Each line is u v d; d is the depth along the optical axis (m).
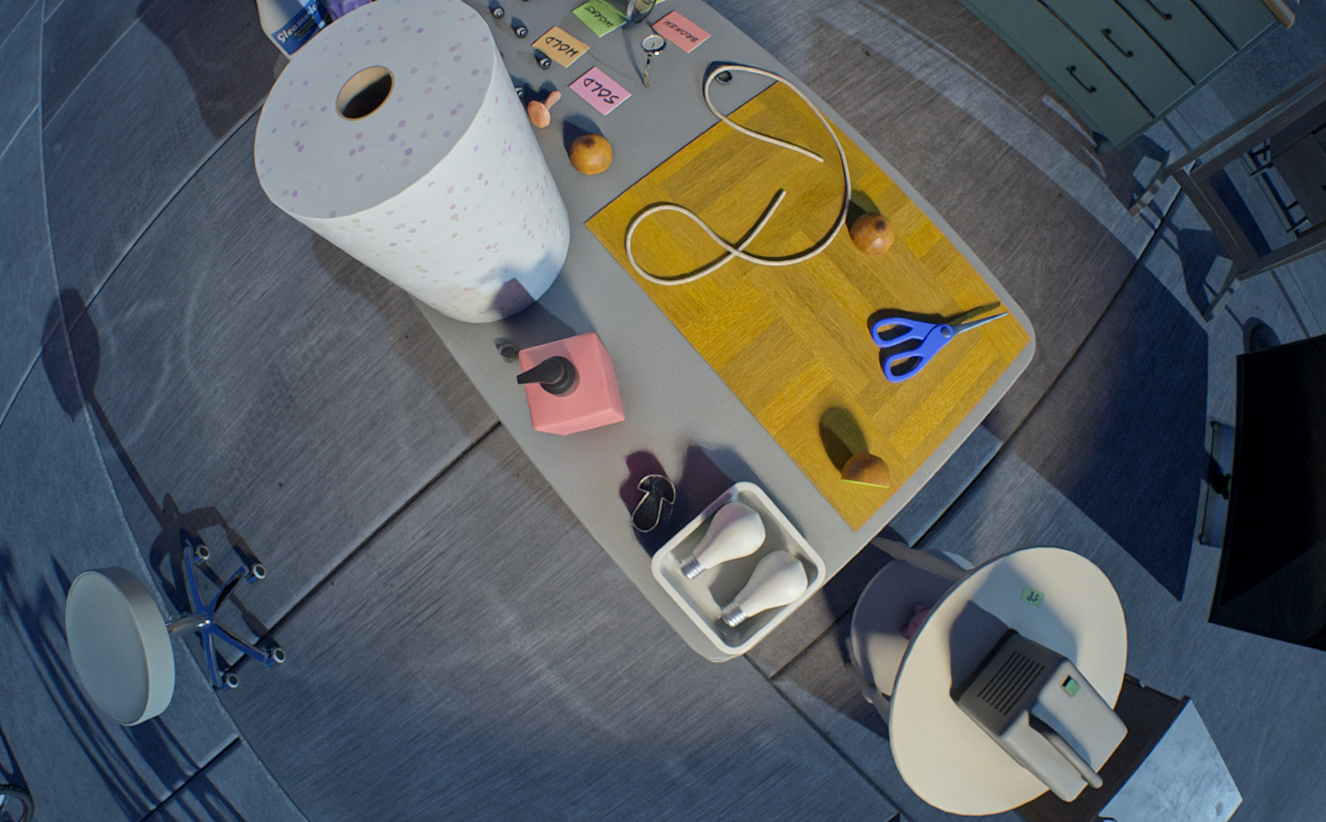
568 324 0.620
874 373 0.604
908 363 0.605
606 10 0.700
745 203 0.641
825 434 0.593
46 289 1.458
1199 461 1.281
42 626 1.203
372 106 0.380
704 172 0.649
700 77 0.677
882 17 1.558
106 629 0.782
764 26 1.547
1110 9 1.048
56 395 1.373
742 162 0.651
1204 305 1.373
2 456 1.328
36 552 1.259
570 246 0.636
